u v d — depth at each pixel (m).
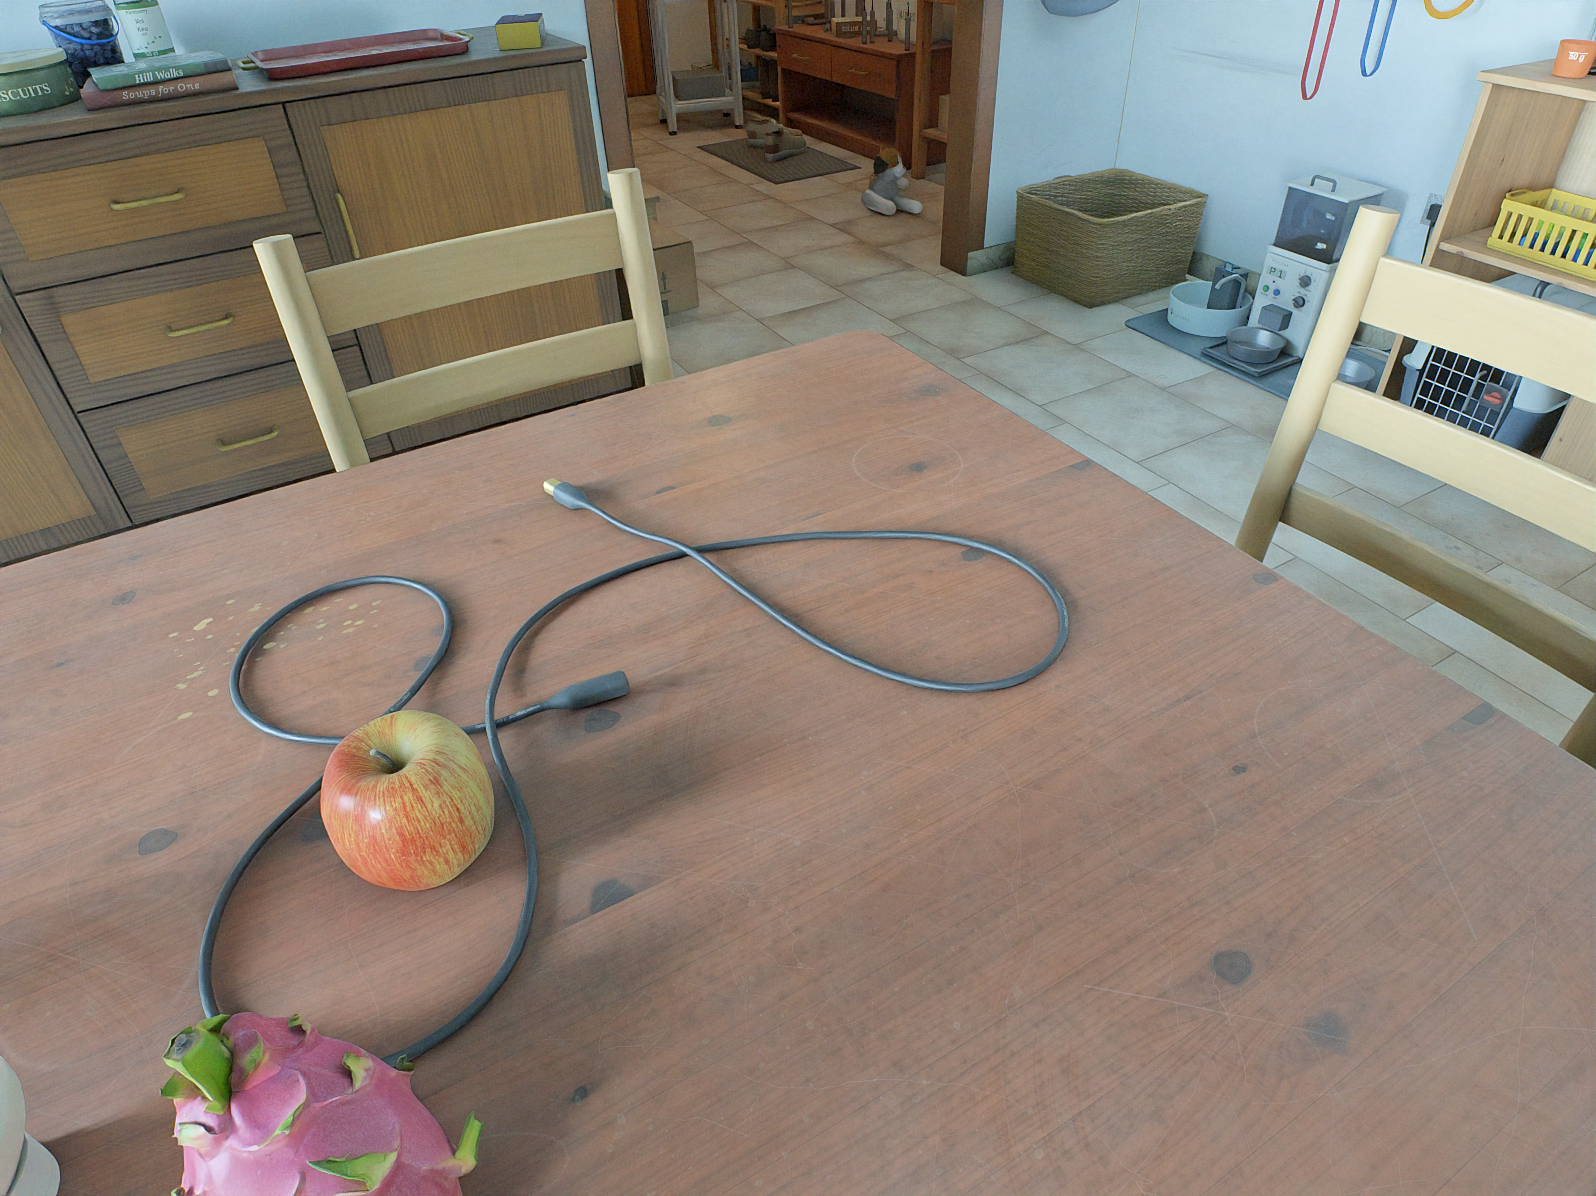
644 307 1.017
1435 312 0.789
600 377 2.156
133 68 1.506
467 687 0.558
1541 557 1.842
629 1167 0.350
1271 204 2.752
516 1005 0.402
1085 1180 0.341
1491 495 0.792
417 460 0.771
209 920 0.431
